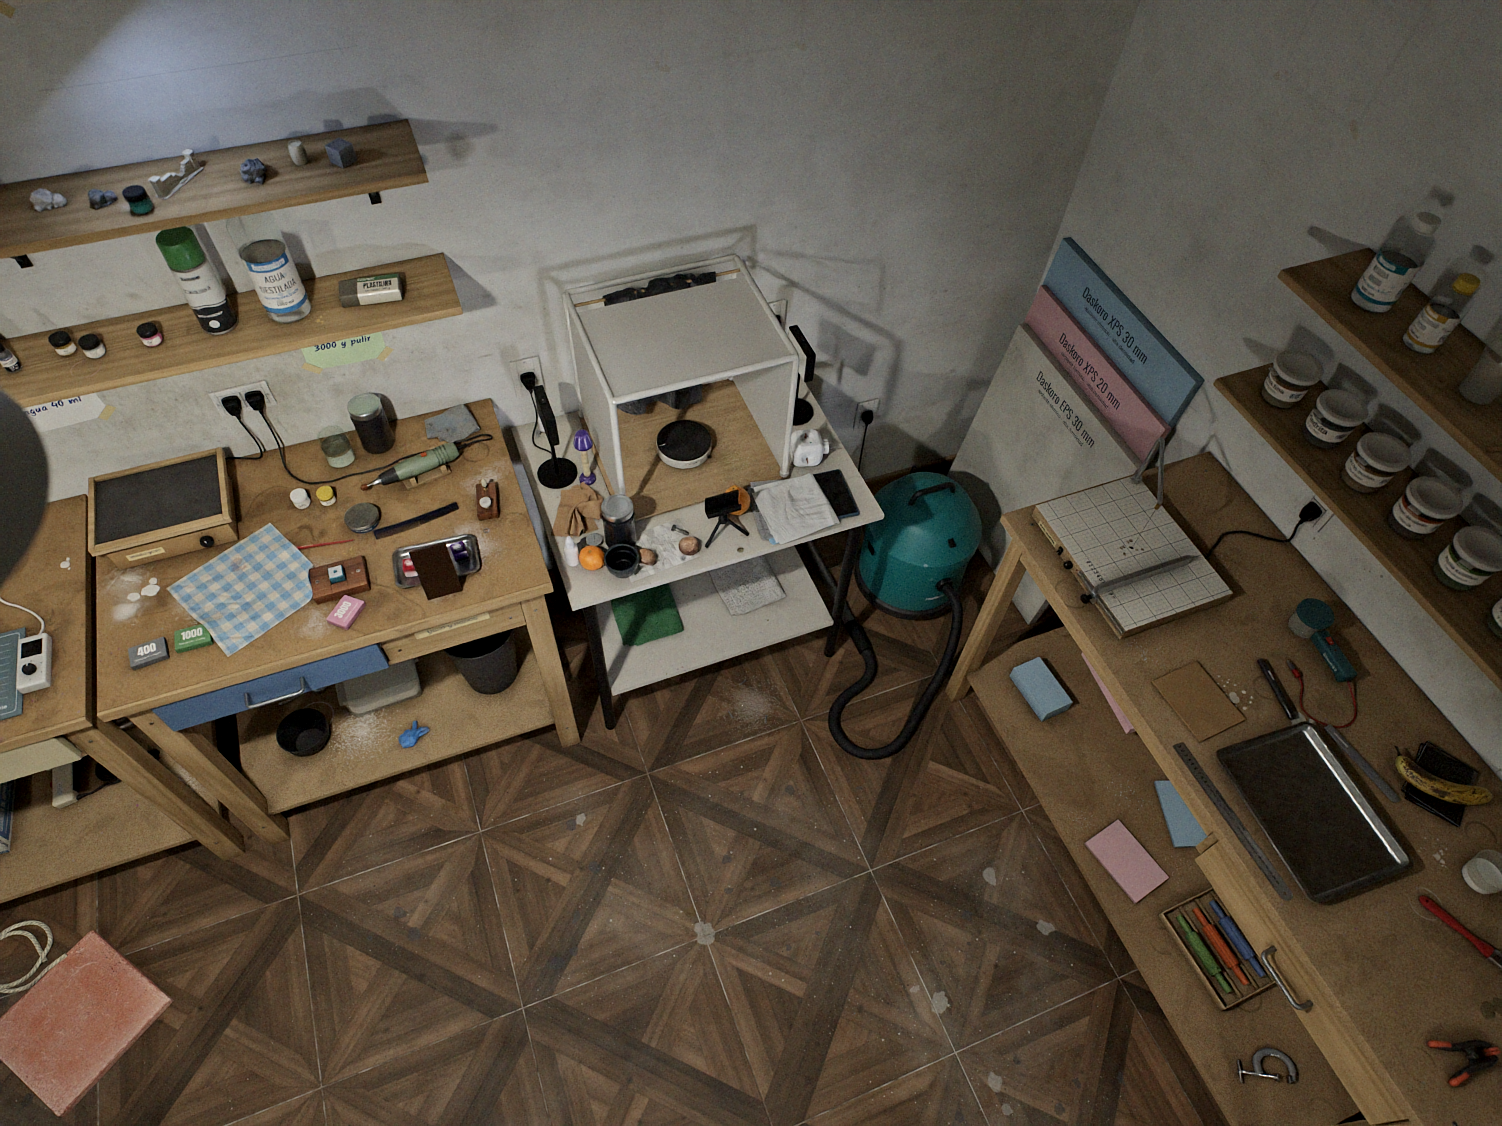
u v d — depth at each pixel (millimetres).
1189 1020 2245
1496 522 1761
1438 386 1616
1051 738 2655
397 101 1763
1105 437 2589
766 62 1973
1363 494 1841
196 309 1809
